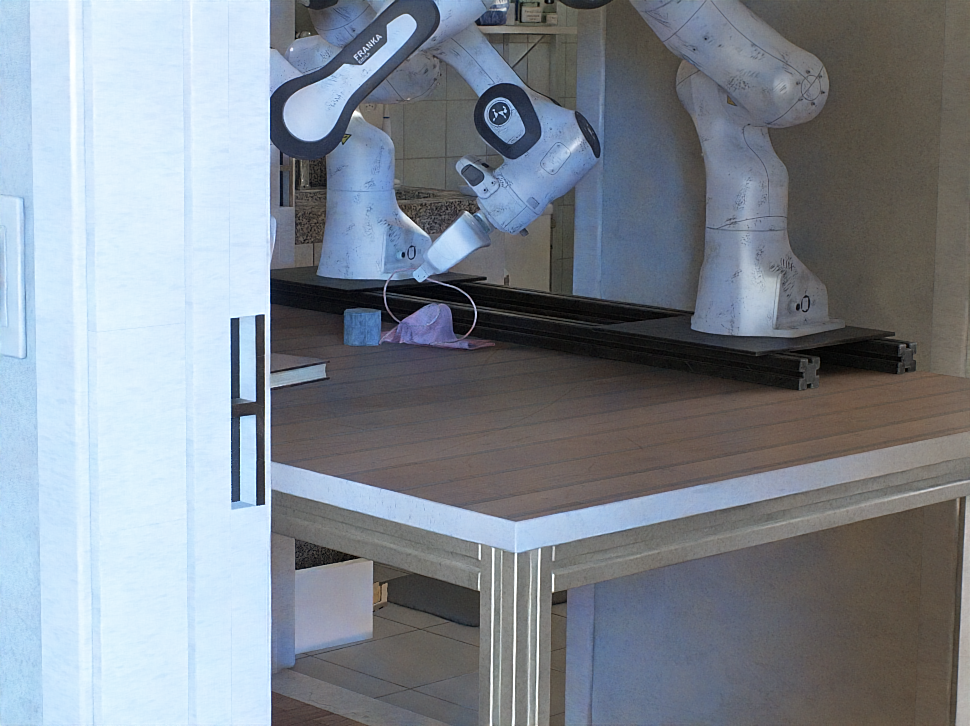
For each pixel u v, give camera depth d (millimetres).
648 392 2808
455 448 2428
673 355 2995
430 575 2191
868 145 3149
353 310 3185
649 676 3557
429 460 2360
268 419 1698
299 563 5239
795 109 2897
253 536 1691
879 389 2853
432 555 2203
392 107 5857
